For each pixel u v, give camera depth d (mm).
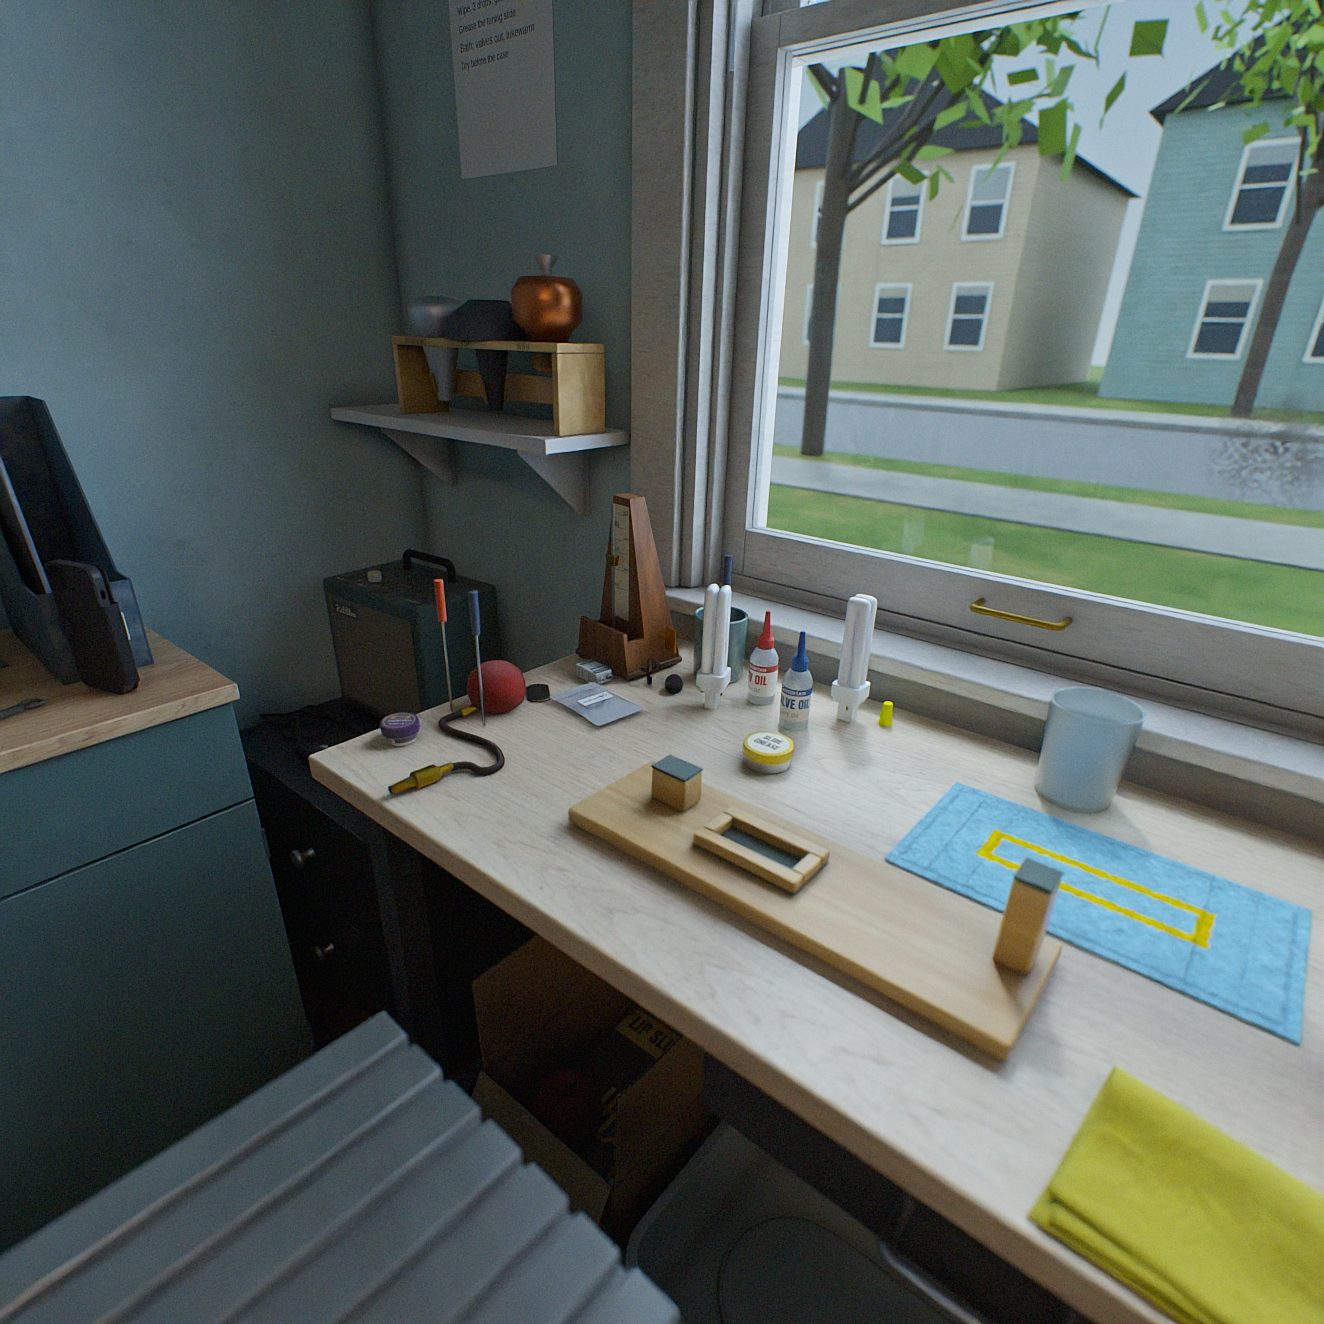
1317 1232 381
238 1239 384
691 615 1119
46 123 973
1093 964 567
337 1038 1369
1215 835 720
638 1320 346
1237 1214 393
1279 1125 453
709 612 882
